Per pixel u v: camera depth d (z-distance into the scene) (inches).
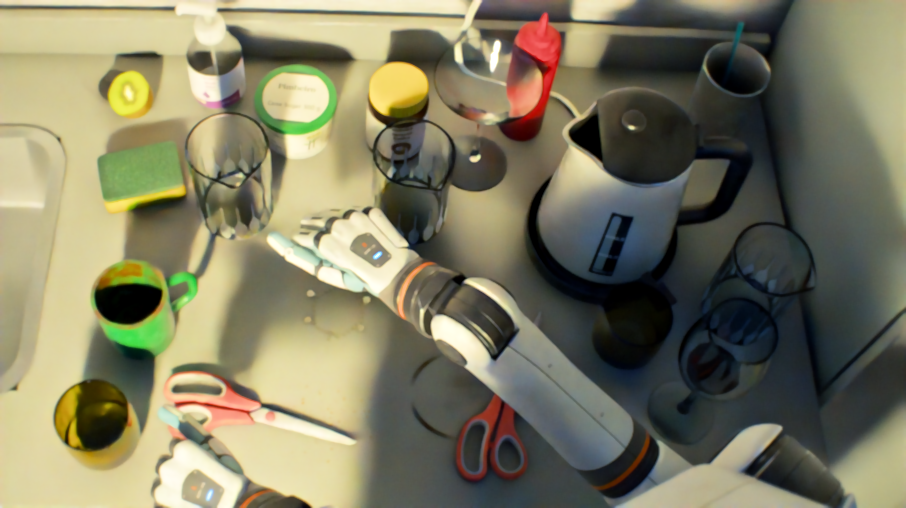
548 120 53.88
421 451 45.30
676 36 53.60
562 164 45.77
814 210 49.53
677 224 49.04
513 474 44.67
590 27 53.39
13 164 52.49
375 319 48.02
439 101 53.91
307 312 47.92
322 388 46.29
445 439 45.63
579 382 39.90
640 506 19.11
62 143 51.09
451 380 46.92
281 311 47.84
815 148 49.49
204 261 48.71
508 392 39.48
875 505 64.14
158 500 36.44
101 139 51.36
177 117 52.28
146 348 45.09
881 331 42.83
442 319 38.94
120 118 52.01
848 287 45.81
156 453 44.33
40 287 47.27
